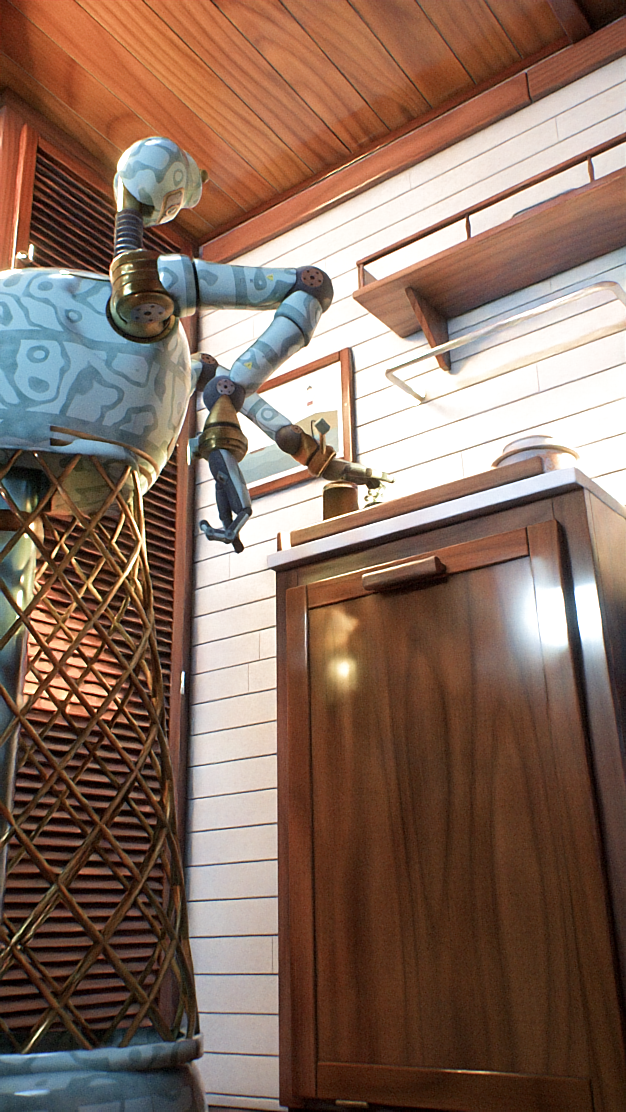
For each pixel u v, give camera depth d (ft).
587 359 6.315
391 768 4.505
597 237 6.287
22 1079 3.343
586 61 6.897
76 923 6.208
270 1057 6.267
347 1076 4.201
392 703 4.599
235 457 4.267
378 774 4.537
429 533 4.807
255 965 6.521
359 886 4.436
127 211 5.262
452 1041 3.992
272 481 7.596
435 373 7.016
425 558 4.585
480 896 4.089
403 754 4.488
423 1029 4.077
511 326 6.739
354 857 4.492
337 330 7.719
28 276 4.602
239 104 7.700
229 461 4.174
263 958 6.499
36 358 4.416
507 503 4.544
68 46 7.245
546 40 7.180
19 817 3.718
